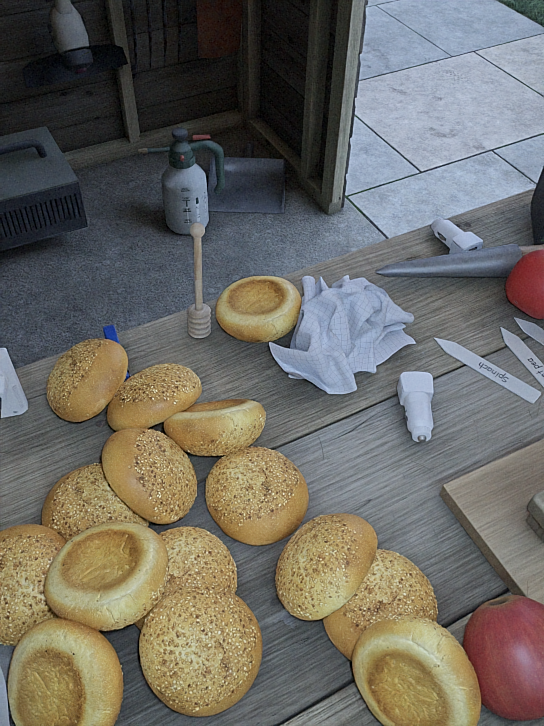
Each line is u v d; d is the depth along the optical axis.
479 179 2.282
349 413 0.566
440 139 2.440
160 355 0.604
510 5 3.216
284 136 2.311
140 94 2.247
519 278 0.611
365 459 0.536
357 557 0.419
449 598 0.464
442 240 0.703
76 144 2.259
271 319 0.581
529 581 0.457
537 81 2.731
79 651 0.378
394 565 0.444
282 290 0.600
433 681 0.370
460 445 0.546
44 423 0.554
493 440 0.550
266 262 1.984
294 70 2.099
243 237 2.056
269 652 0.439
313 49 1.878
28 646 0.390
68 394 0.518
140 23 2.090
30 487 0.515
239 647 0.401
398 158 2.357
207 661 0.391
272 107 2.315
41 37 1.982
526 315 0.643
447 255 0.656
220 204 2.157
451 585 0.470
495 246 0.709
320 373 0.560
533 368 0.598
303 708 0.420
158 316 1.834
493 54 2.879
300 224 2.101
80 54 1.858
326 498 0.513
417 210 2.166
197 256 0.565
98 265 1.964
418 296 0.658
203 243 2.035
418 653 0.371
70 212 1.890
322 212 2.142
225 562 0.452
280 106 2.261
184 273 1.947
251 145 2.287
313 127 2.054
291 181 2.248
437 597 0.465
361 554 0.421
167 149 1.895
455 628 0.451
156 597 0.403
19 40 1.959
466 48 2.913
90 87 2.151
